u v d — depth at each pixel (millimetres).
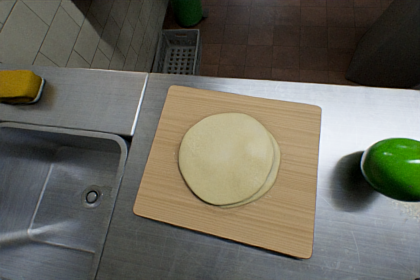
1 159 452
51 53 661
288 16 1531
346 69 1351
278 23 1522
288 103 352
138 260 323
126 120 400
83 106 422
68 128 412
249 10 1589
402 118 343
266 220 302
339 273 289
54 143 561
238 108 360
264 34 1507
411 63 1025
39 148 537
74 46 746
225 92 373
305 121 339
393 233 296
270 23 1530
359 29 1429
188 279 308
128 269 321
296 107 348
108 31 920
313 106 345
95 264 328
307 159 321
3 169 458
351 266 290
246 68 1438
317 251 300
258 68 1427
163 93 409
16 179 489
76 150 585
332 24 1466
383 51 1039
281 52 1445
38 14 606
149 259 322
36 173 537
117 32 985
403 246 290
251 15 1572
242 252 310
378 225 301
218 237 320
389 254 289
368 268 287
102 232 341
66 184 558
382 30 1046
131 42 1114
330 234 304
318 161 319
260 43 1487
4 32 526
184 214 317
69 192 550
